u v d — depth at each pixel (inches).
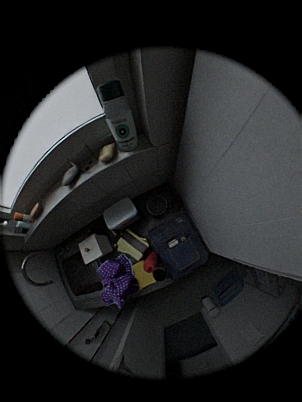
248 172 4.65
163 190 21.41
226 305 31.54
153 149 9.30
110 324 15.96
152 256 13.67
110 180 11.80
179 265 14.72
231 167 5.86
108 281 11.18
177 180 17.66
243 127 3.05
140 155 9.23
